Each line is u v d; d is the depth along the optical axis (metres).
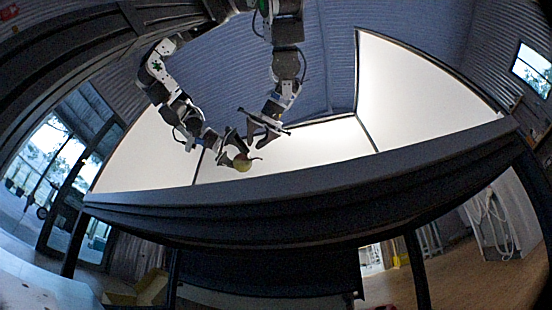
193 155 1.292
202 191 0.213
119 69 1.653
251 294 0.999
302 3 0.219
